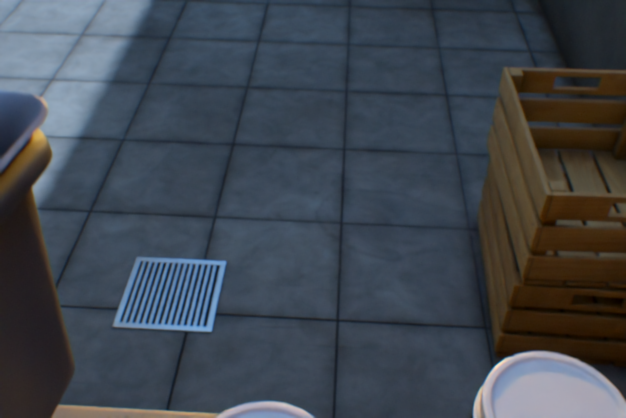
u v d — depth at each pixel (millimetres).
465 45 2338
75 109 2012
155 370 1325
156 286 1487
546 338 1306
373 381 1312
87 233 1614
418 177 1788
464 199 1729
